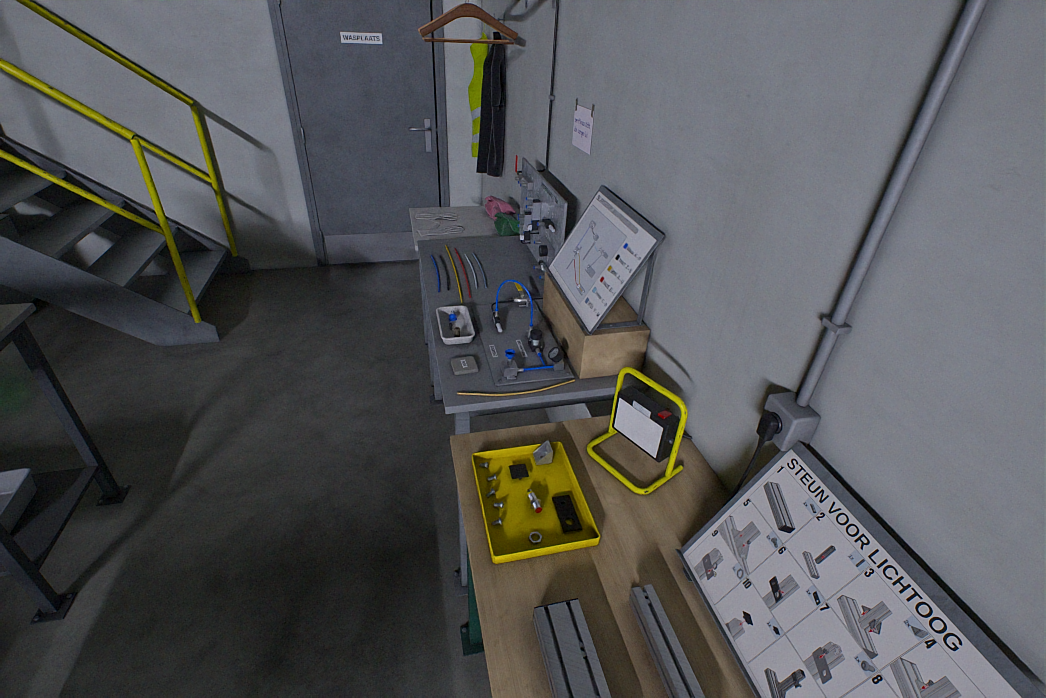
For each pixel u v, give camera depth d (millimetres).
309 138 3614
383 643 1722
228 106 3413
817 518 827
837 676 732
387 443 2505
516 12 2587
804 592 806
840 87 785
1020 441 594
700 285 1205
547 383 1481
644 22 1348
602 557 1015
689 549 1005
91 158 3395
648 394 1525
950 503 679
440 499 2234
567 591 952
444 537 2075
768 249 971
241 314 3462
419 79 3572
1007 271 591
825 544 804
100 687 1579
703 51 1112
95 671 1616
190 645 1692
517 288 1860
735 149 1038
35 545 1752
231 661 1656
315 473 2328
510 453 1230
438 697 1595
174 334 3091
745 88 993
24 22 2966
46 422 2529
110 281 2855
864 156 756
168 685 1592
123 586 1850
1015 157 573
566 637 843
